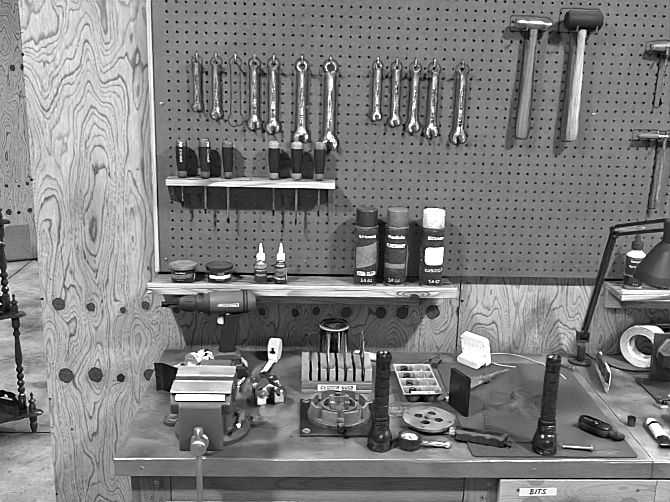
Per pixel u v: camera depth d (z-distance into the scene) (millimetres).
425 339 2369
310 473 1757
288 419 1927
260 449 1783
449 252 2274
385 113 2163
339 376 2081
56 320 2310
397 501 1806
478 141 2193
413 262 2278
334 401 1908
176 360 2260
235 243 2243
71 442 2414
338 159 2191
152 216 2239
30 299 5519
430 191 2225
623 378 2224
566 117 2185
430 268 2190
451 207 2239
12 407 3680
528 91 2125
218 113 2126
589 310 2262
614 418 1981
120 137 2178
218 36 2093
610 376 2117
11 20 5972
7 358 4509
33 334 4879
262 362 2263
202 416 1623
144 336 2333
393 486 1796
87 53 2116
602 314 2369
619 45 2139
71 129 2167
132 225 2244
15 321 3545
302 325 2343
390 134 2179
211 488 1779
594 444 1840
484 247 2274
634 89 2171
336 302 2307
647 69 2158
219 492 1783
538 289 2341
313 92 2141
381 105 2157
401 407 1998
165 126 2150
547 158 2213
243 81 2126
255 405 1996
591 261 2298
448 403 2023
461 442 1840
